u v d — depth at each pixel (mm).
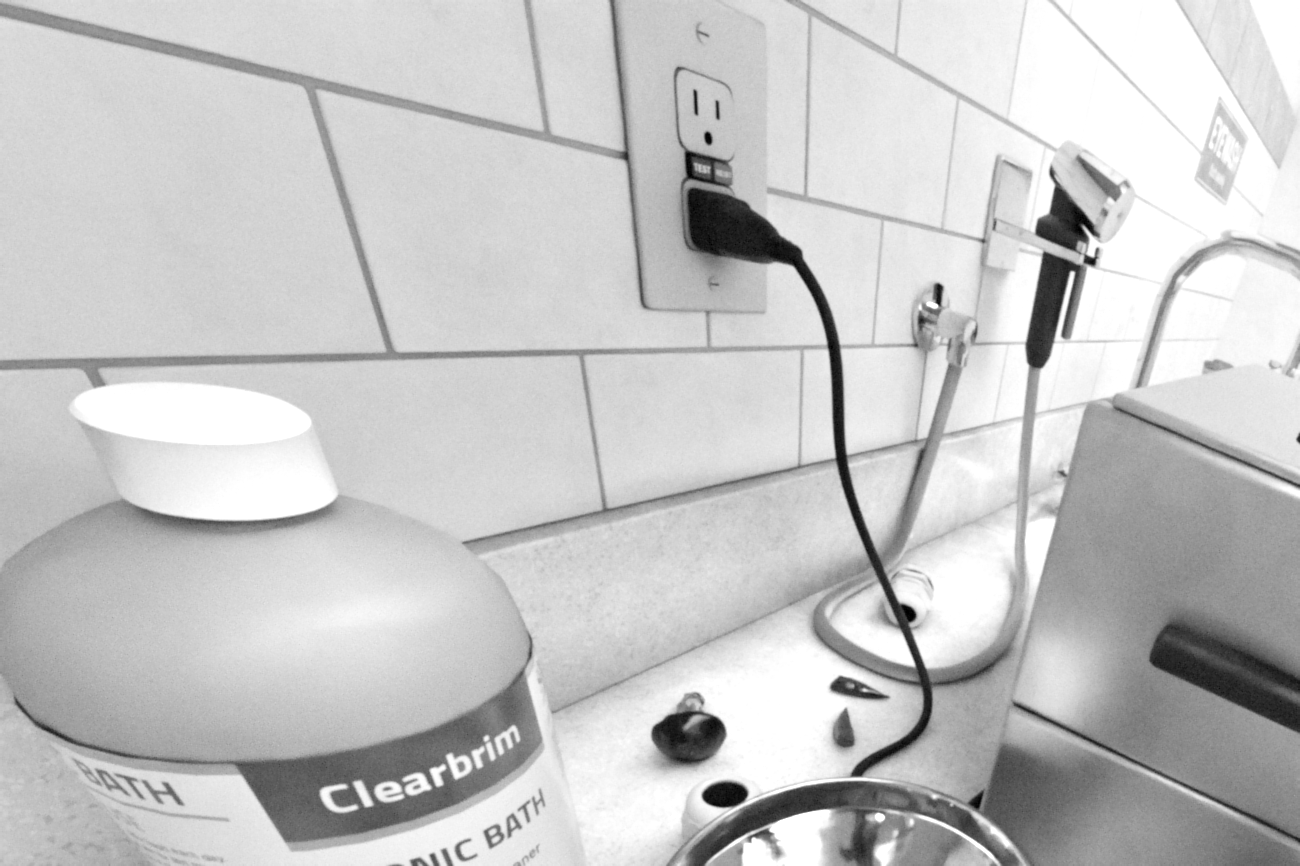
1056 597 271
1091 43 585
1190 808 303
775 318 409
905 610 557
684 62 298
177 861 160
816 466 497
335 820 162
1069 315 593
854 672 488
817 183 394
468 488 299
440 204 250
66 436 198
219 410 140
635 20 275
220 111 198
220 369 219
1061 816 331
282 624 143
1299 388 435
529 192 273
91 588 132
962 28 442
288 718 146
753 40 321
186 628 135
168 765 142
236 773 147
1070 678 289
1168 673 272
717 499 416
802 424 469
